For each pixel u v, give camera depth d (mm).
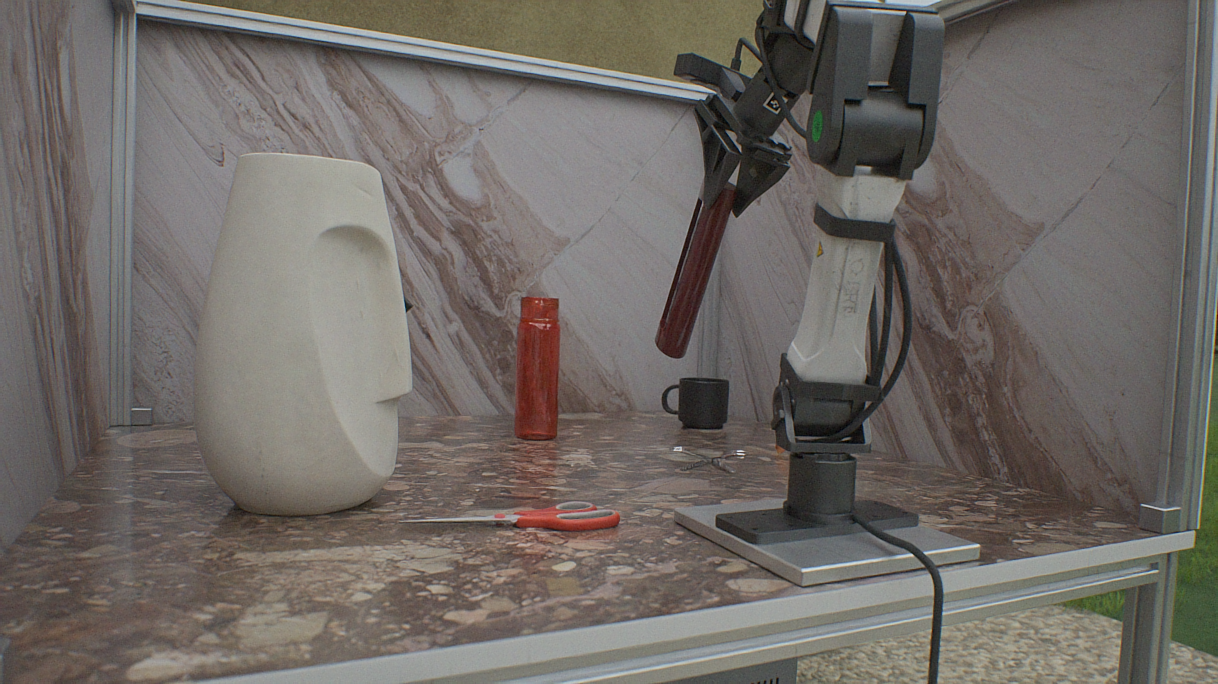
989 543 786
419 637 523
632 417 1581
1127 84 930
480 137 1504
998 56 1092
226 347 752
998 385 1090
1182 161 847
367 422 807
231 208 782
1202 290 833
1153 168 903
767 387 1560
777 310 1534
